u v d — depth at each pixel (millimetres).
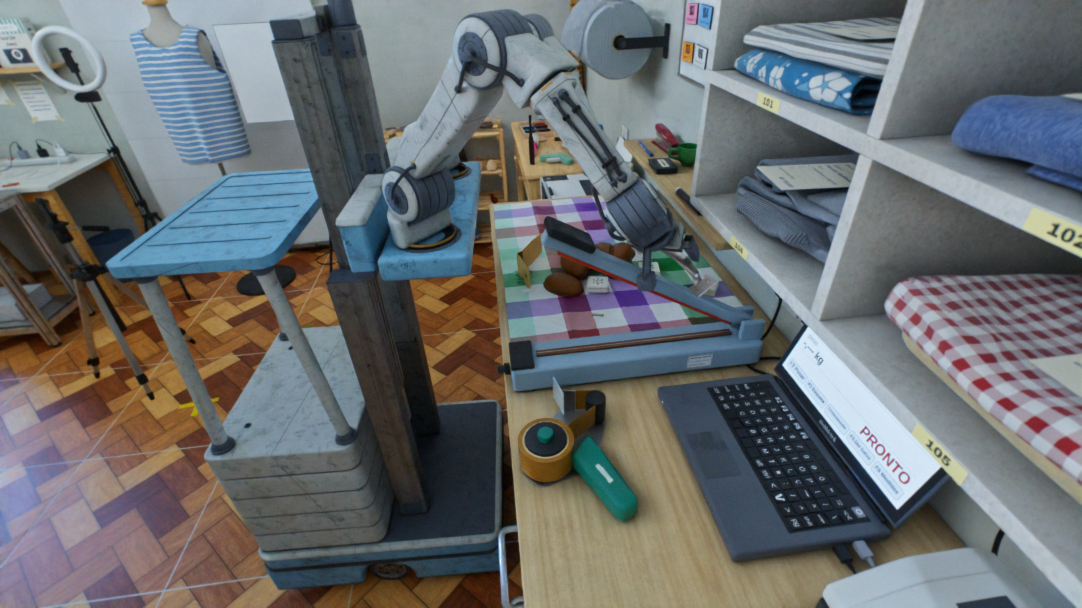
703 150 691
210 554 1639
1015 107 298
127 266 912
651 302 1211
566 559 697
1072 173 271
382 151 1055
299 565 1425
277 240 976
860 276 446
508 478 1838
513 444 868
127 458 1985
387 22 2818
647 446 853
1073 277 415
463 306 2789
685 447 825
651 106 1809
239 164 3010
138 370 2208
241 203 1153
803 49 472
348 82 974
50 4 2590
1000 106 306
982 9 334
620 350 977
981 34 343
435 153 809
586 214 1650
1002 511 308
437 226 989
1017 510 305
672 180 1338
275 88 2329
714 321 1138
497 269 1375
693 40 1376
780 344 1063
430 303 2827
